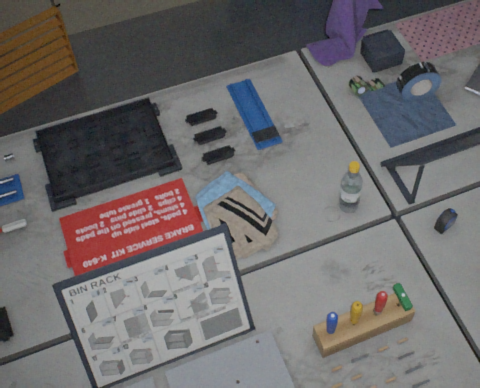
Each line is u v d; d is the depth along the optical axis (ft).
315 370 6.427
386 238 7.246
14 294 6.780
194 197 7.474
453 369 6.464
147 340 6.277
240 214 7.069
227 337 6.527
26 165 7.654
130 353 6.254
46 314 6.671
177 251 6.158
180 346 6.402
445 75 8.583
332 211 7.418
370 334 6.528
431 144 7.875
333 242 7.203
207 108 8.184
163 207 7.335
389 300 6.600
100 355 6.164
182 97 8.271
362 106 8.264
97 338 6.114
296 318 6.714
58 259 7.009
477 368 6.475
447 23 9.103
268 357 6.433
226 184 7.323
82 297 5.976
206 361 6.396
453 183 7.664
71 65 12.243
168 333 6.329
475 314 6.784
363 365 6.465
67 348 6.485
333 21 8.468
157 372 6.378
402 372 6.436
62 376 6.333
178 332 6.359
